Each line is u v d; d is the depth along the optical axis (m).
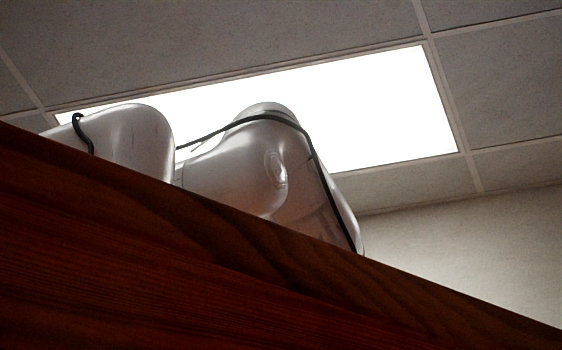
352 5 4.180
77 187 0.838
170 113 4.585
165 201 0.872
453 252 4.885
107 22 4.240
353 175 4.878
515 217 4.889
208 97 4.519
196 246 0.869
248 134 1.442
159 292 0.903
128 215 0.850
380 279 0.948
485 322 0.987
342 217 1.533
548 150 4.763
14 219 0.835
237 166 1.407
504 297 4.736
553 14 4.207
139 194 0.863
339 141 4.709
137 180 0.867
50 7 4.186
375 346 0.961
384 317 0.934
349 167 4.828
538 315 4.666
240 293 0.904
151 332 0.945
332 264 0.929
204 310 0.921
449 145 4.727
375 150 4.749
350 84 4.467
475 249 4.866
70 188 0.835
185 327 0.939
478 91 4.507
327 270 0.923
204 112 4.581
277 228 0.916
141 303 0.914
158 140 1.241
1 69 4.416
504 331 0.994
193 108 4.565
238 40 4.306
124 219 0.847
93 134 1.244
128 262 0.874
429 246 4.925
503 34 4.286
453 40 4.308
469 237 4.899
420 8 4.186
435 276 4.854
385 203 5.014
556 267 4.741
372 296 0.936
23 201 0.820
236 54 4.359
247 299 0.910
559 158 4.799
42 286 0.897
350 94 4.508
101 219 0.838
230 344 0.958
